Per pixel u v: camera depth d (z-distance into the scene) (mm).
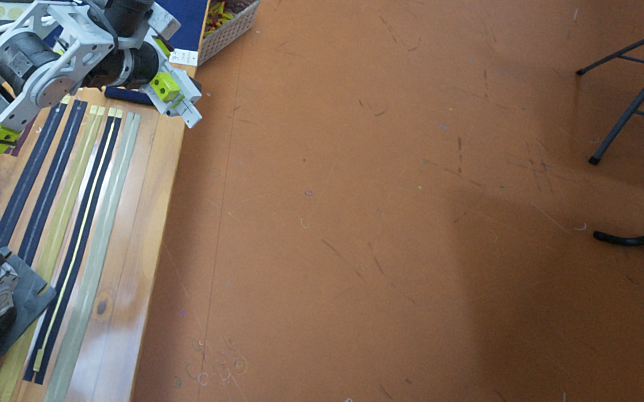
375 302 1834
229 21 2347
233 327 1740
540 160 2261
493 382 1731
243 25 2569
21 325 957
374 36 2620
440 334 1794
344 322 1784
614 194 2198
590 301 1925
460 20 2747
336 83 2414
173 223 1934
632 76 2606
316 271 1878
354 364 1710
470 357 1764
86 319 983
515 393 1723
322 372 1687
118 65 679
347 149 2202
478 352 1776
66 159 1177
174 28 672
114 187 1146
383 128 2285
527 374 1759
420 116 2343
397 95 2404
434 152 2234
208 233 1924
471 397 1697
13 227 1074
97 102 1279
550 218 2100
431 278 1905
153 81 713
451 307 1851
